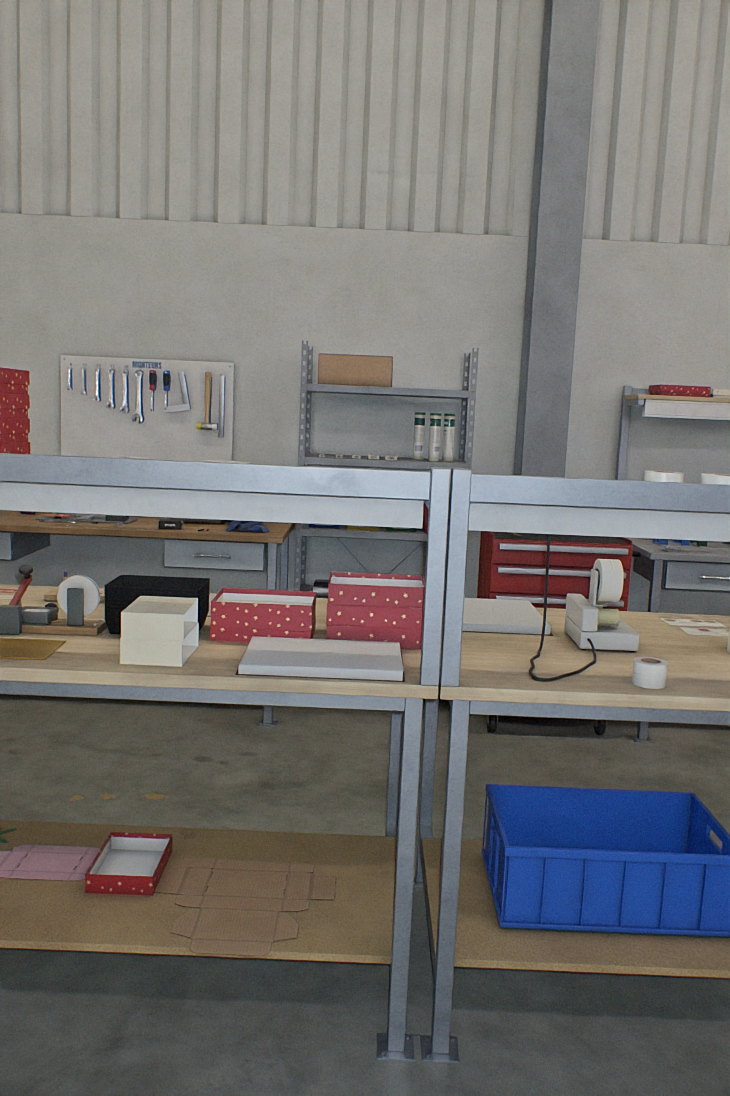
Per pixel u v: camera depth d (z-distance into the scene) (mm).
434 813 3511
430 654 2014
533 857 2303
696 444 4927
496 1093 2072
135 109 4693
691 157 4754
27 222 4774
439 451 4937
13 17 4667
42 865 2544
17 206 4799
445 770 3940
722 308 4826
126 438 4912
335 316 4837
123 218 4773
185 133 4709
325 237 4780
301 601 2495
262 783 3720
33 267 4807
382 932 2293
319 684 2025
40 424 4923
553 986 2472
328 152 4720
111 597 2321
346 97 4711
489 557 4333
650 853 2293
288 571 5033
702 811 2585
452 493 1964
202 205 4795
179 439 4912
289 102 4686
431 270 4803
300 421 4490
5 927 2243
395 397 4897
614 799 2679
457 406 4902
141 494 2187
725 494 1990
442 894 2126
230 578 5039
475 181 4738
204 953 2171
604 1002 2413
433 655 2014
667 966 2202
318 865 2615
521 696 2027
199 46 4683
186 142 4716
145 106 4709
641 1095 2085
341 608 2320
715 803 3719
